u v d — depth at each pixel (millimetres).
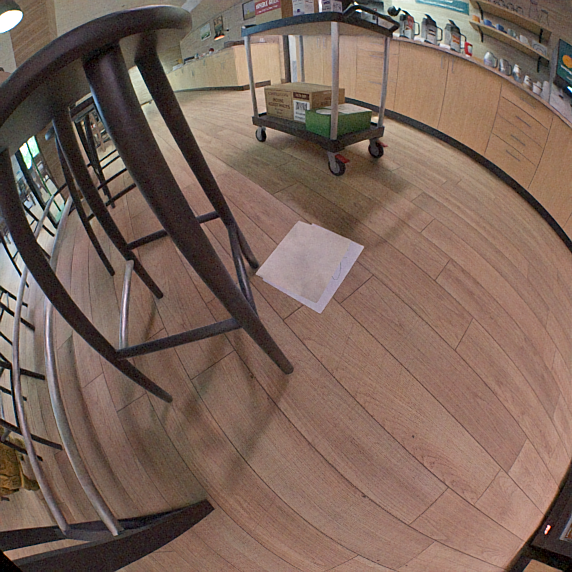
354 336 592
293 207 903
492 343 521
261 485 372
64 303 190
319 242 786
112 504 224
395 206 894
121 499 256
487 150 1085
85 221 564
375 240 784
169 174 164
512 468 225
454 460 342
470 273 682
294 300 664
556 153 491
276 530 283
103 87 75
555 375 355
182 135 293
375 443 423
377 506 309
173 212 179
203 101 2712
